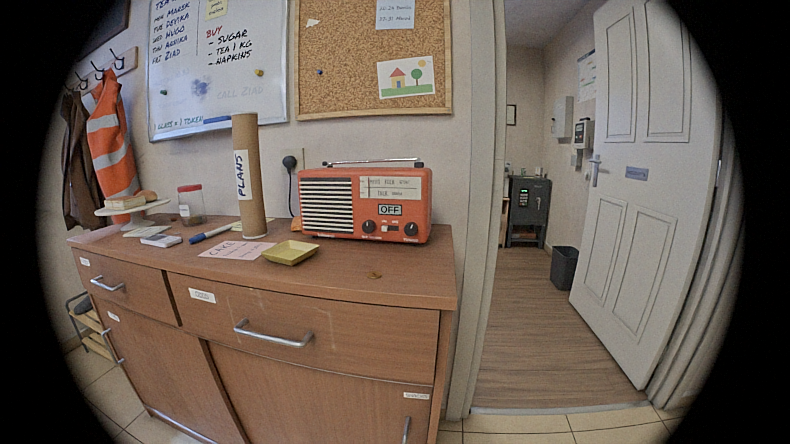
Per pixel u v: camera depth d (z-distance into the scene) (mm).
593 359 1193
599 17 1213
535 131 2935
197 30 743
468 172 726
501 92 658
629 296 1112
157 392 724
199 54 765
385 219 573
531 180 2706
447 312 399
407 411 512
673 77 773
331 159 789
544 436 829
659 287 911
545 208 2747
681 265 796
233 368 591
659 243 932
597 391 987
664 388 792
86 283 622
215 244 592
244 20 708
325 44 688
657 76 866
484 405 1023
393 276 444
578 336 1396
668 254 872
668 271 867
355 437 572
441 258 516
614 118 1246
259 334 423
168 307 522
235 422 644
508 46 2737
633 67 1016
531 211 2788
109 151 806
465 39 634
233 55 745
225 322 485
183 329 550
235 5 698
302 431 610
